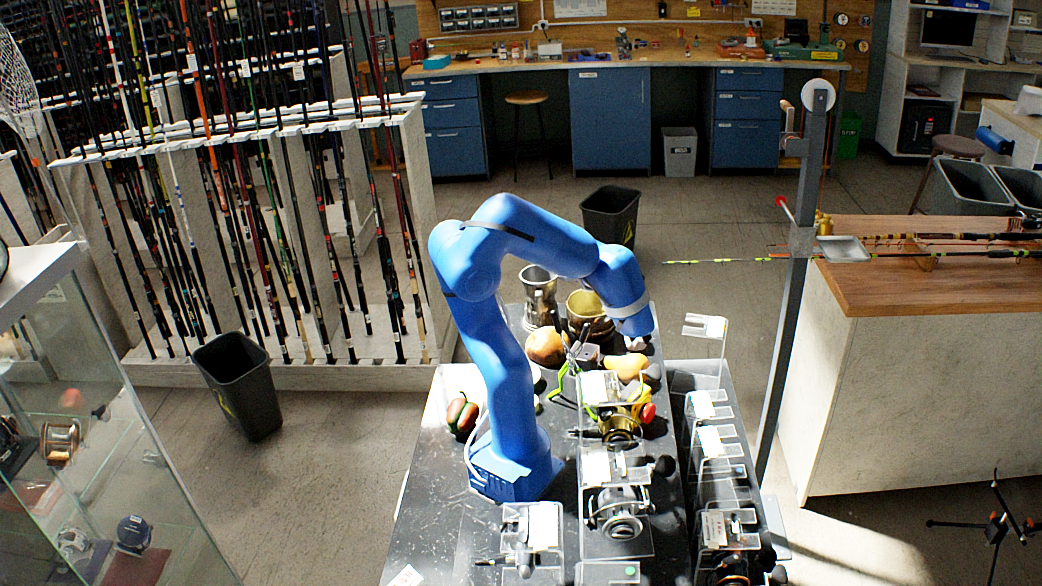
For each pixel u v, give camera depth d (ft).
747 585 3.378
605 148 15.476
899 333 5.887
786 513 7.313
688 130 15.748
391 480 8.326
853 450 6.785
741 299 11.178
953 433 6.572
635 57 14.459
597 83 14.610
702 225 13.582
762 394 9.118
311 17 16.104
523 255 3.117
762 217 13.736
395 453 8.738
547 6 15.631
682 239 13.124
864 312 5.714
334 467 8.568
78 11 15.345
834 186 14.934
